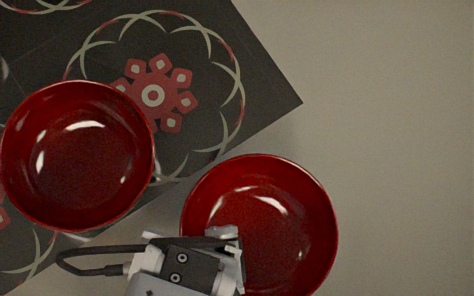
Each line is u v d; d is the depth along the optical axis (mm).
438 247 588
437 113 615
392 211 594
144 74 618
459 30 633
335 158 604
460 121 614
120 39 625
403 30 632
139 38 625
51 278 577
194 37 626
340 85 619
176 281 388
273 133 608
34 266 578
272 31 630
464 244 589
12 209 589
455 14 637
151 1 634
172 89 615
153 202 593
